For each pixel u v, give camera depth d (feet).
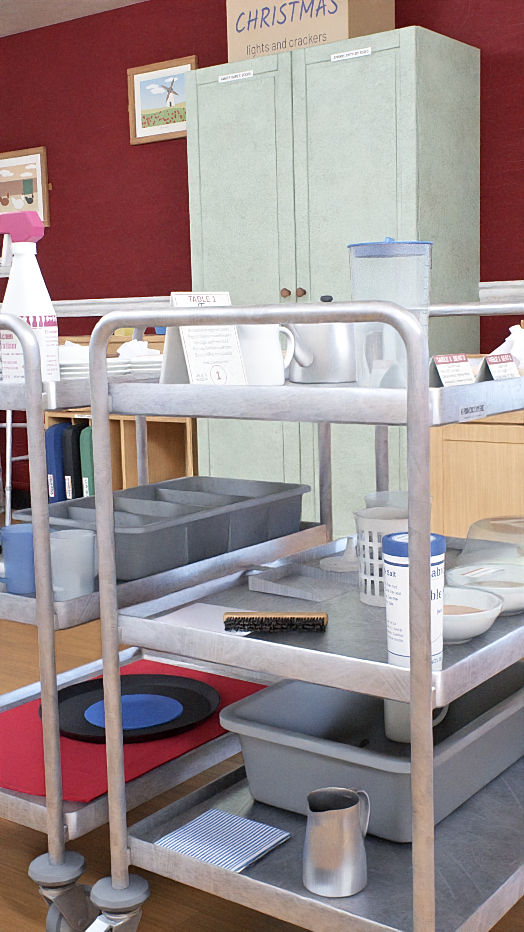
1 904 6.242
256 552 6.777
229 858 5.261
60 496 16.712
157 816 5.635
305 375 5.856
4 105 18.474
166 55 16.338
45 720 5.534
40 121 18.025
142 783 6.063
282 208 13.499
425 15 13.853
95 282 17.721
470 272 13.563
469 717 6.743
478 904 4.841
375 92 12.581
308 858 4.972
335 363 5.811
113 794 5.306
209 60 15.888
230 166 13.895
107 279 17.559
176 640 5.058
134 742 6.723
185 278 16.615
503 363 4.973
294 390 4.510
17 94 18.263
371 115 12.644
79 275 17.913
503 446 12.241
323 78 12.960
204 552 6.583
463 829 5.534
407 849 5.344
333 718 6.608
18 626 11.887
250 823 5.605
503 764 6.127
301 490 7.228
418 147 12.409
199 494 7.374
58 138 17.832
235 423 14.322
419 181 12.453
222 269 14.157
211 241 14.210
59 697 7.463
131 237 17.157
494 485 12.359
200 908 6.133
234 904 6.164
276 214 13.569
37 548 5.424
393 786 5.301
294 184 13.385
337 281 13.163
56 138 17.858
